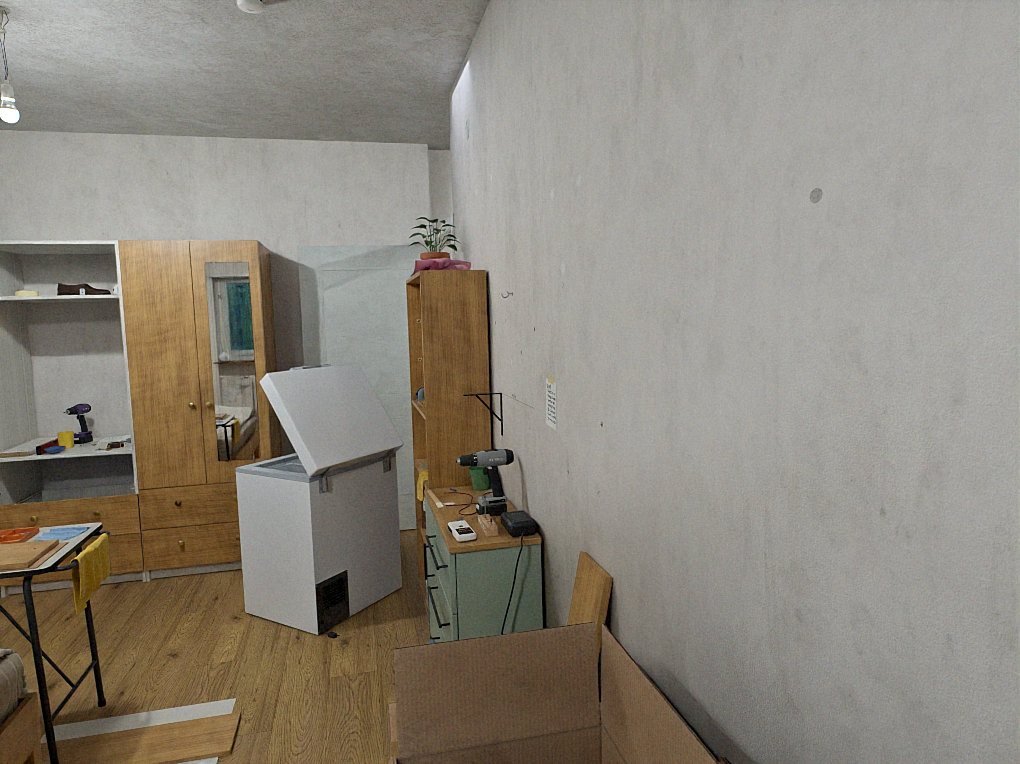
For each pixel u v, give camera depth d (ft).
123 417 14.196
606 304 5.093
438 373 9.219
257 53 9.844
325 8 8.491
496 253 8.752
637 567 4.765
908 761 2.443
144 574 12.745
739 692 3.534
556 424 6.509
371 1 8.340
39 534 8.131
